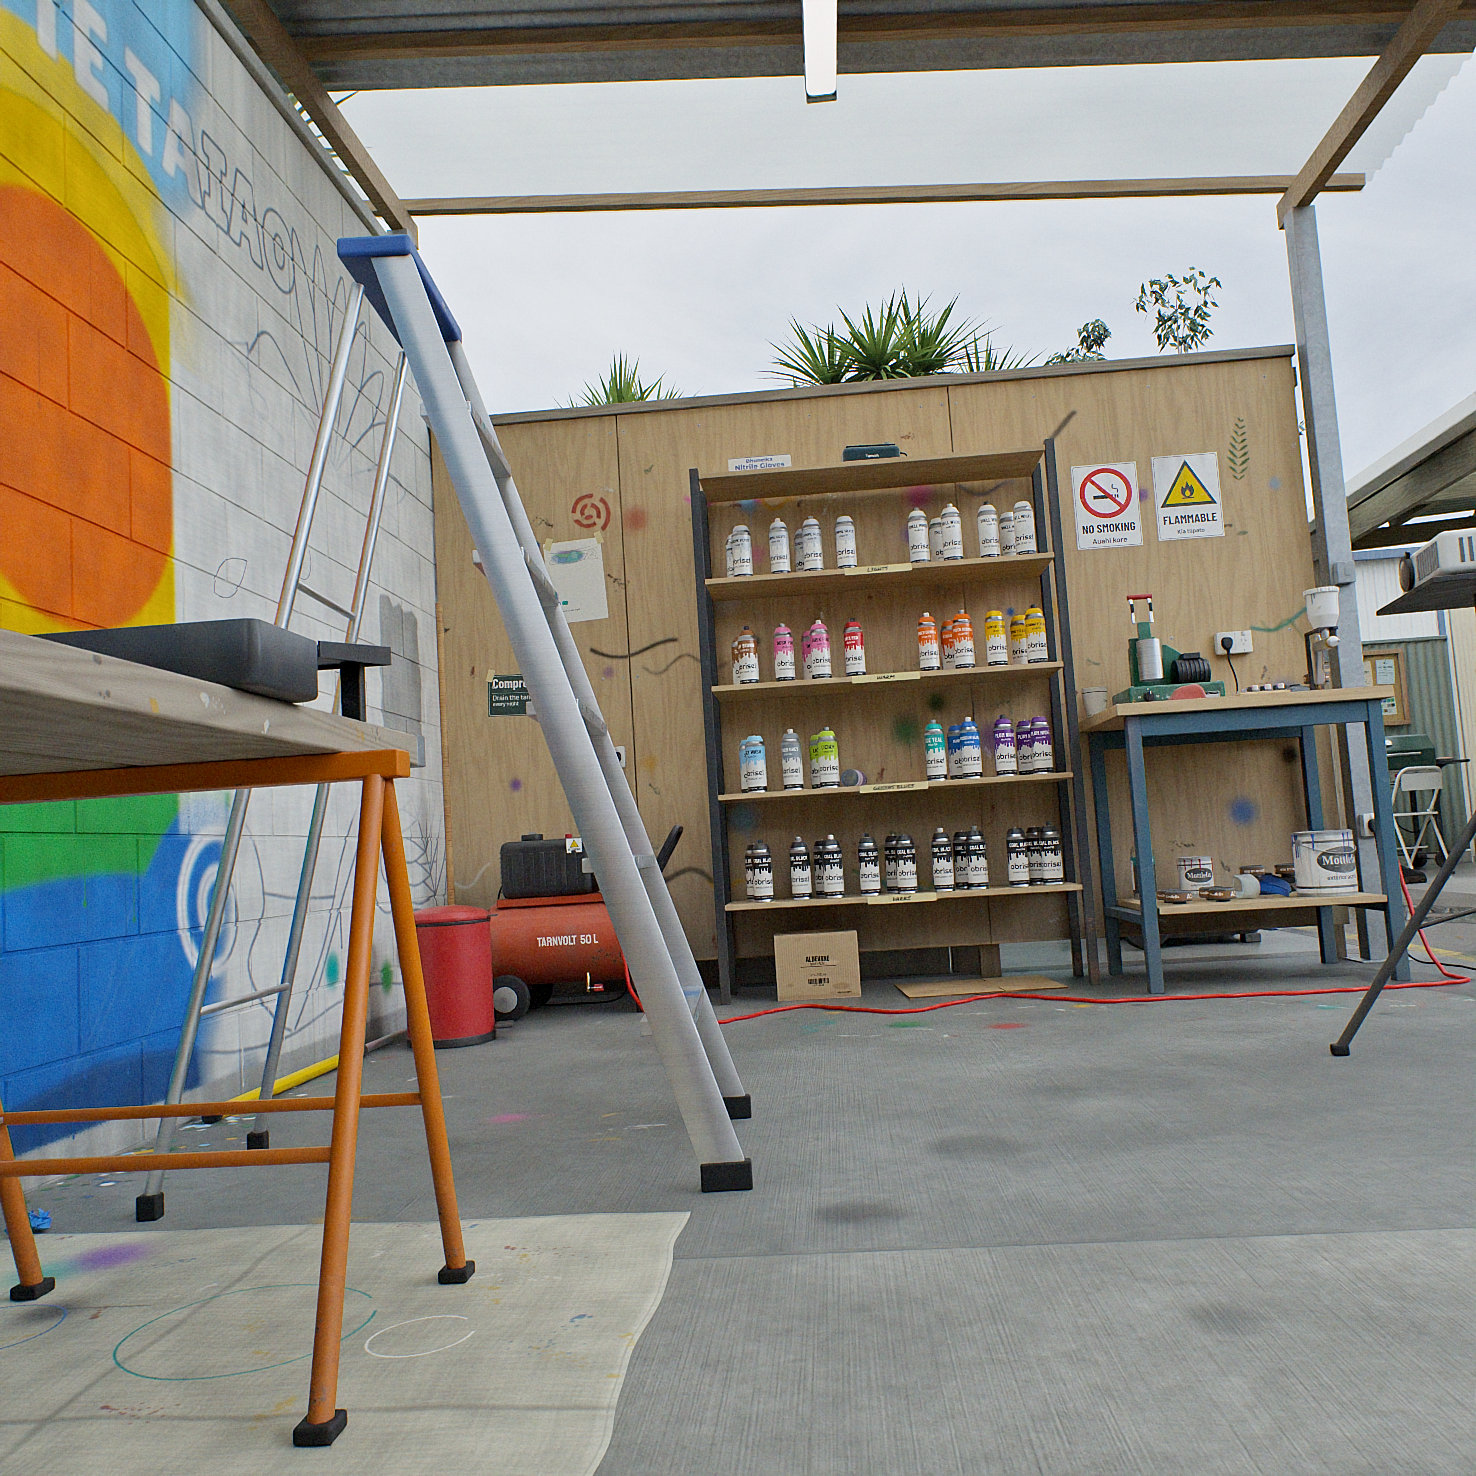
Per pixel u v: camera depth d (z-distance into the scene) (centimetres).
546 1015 399.8
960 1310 129.9
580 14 356.4
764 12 353.5
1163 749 423.8
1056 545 401.2
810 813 431.1
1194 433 431.7
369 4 353.3
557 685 190.7
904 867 402.6
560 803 437.9
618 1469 100.8
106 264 248.2
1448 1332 117.0
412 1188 193.5
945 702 430.7
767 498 441.2
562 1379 118.5
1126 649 427.5
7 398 214.4
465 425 196.4
